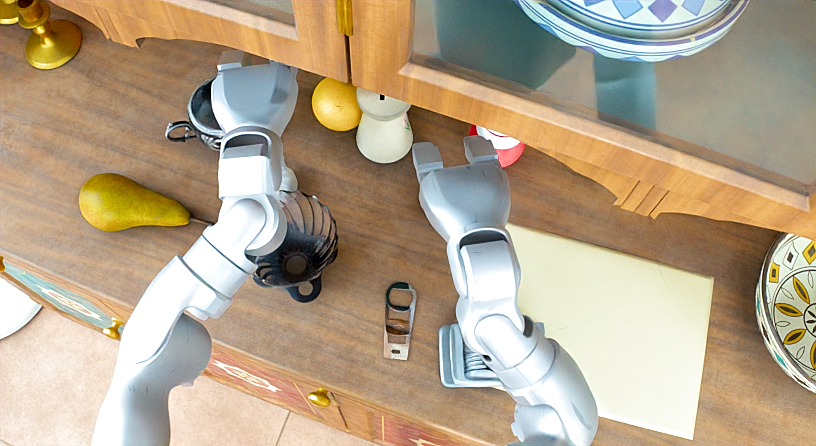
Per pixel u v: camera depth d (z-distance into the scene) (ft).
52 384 5.404
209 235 2.085
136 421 1.882
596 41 1.614
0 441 5.199
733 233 2.995
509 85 1.613
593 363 2.750
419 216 2.970
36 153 3.018
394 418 3.391
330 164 3.049
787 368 2.559
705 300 2.869
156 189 2.972
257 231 2.085
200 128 2.841
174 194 2.966
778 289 2.849
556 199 3.025
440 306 2.820
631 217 3.006
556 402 2.143
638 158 1.617
